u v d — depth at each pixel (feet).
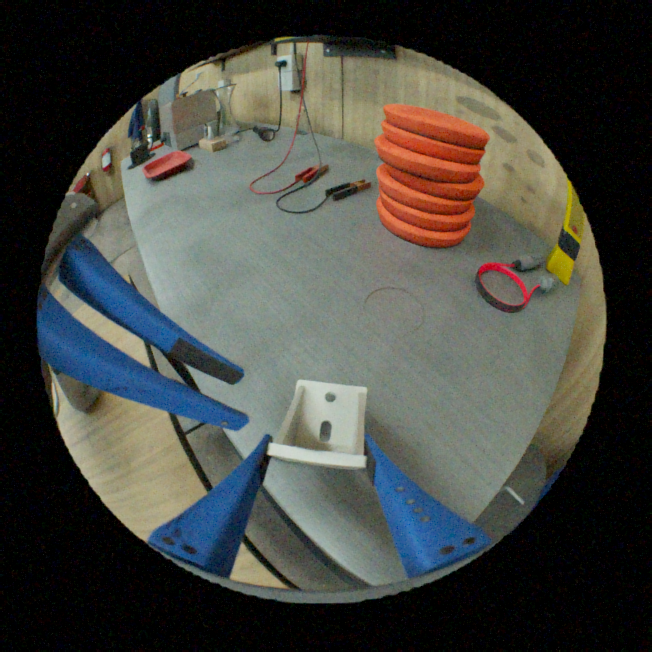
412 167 0.944
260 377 0.842
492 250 1.237
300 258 1.178
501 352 0.868
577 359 1.407
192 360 0.436
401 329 0.944
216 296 1.055
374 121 1.953
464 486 0.602
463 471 0.632
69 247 0.270
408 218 1.164
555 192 1.063
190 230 1.369
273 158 2.005
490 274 1.121
